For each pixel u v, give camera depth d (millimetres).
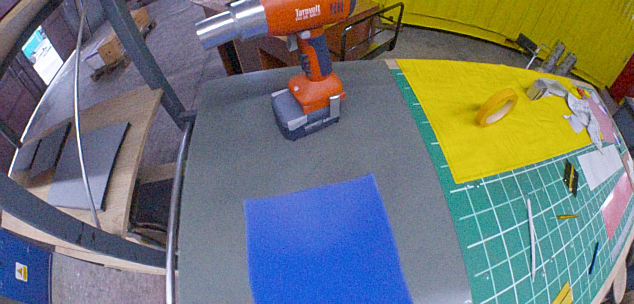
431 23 2145
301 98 343
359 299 267
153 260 333
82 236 179
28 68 1657
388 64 514
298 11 215
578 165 358
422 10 2001
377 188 350
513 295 241
